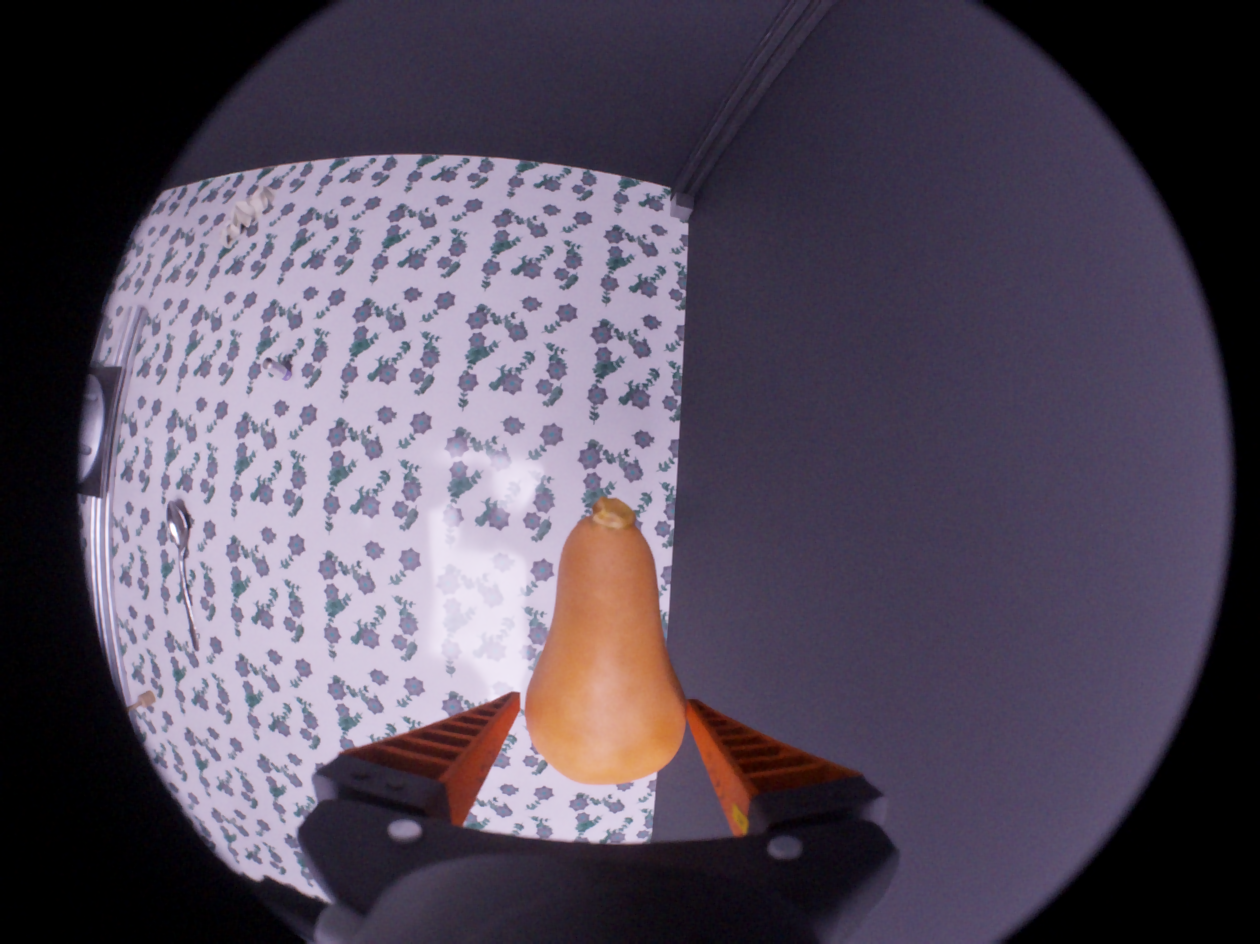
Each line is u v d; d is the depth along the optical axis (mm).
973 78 99
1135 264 61
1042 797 75
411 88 283
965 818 102
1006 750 98
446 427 410
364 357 381
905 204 167
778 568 275
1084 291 84
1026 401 115
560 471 446
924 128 140
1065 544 96
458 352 417
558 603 131
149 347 259
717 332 404
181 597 273
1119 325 73
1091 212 72
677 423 491
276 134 267
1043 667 95
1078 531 92
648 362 485
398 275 395
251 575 319
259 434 333
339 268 370
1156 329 59
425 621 388
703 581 390
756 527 309
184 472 288
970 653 128
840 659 204
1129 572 70
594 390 463
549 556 436
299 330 353
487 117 358
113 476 229
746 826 71
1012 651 110
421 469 399
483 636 407
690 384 466
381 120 319
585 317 464
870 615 189
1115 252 68
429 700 380
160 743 215
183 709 248
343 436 371
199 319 295
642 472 474
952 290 147
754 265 334
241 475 322
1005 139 98
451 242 417
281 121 251
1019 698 101
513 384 435
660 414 485
